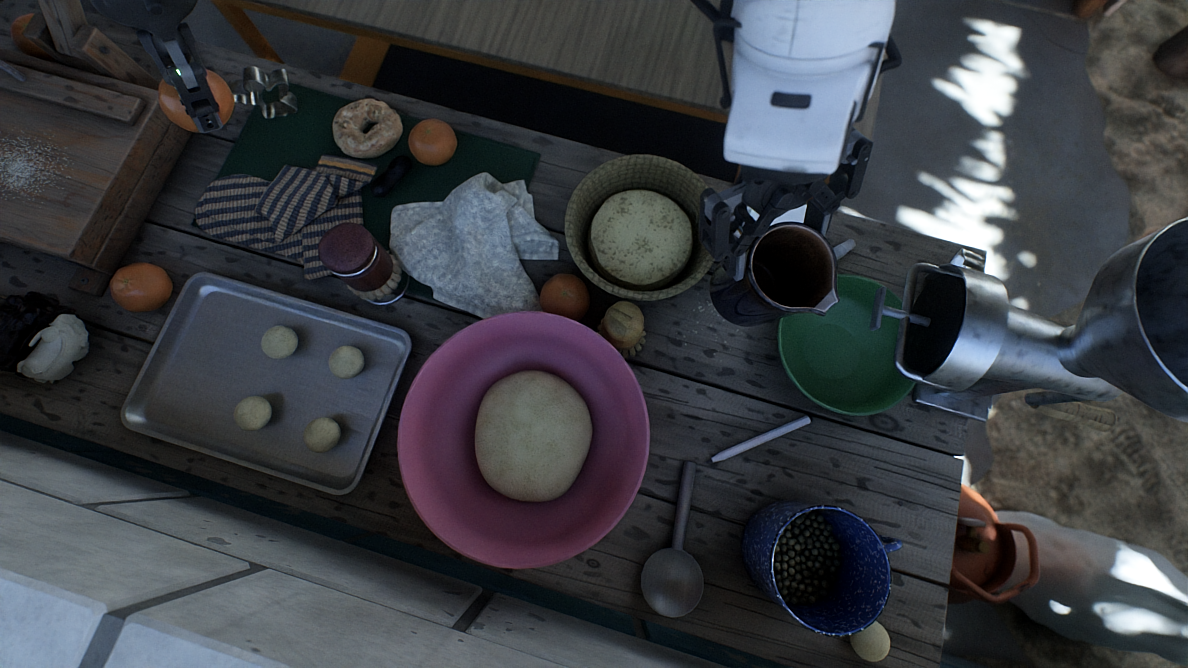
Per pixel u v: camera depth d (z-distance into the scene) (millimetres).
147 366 707
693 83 1054
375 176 799
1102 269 439
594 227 743
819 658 648
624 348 701
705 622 657
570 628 655
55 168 708
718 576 670
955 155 1715
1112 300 413
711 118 1076
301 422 710
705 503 691
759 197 427
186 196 792
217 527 630
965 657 1361
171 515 623
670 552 664
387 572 655
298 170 786
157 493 690
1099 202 1677
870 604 566
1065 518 1443
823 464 704
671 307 755
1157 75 1795
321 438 672
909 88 1775
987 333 499
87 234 693
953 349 506
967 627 1378
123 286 706
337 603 515
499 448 646
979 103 1763
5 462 629
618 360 649
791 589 648
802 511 570
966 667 1235
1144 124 1744
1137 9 1857
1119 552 1105
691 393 726
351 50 1640
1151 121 1750
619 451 677
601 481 673
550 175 805
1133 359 401
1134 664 1361
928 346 551
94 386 723
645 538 680
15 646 379
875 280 767
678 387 727
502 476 645
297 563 591
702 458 705
